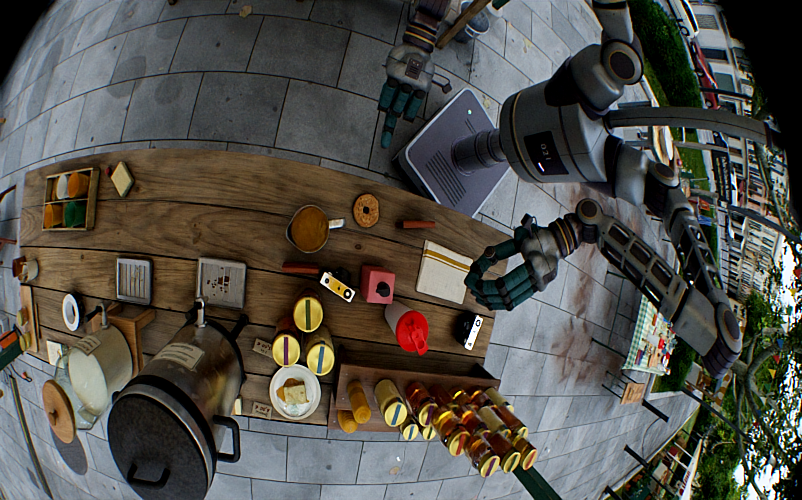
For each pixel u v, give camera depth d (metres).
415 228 0.893
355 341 0.943
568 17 1.466
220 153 0.652
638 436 4.728
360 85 1.374
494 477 2.716
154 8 0.690
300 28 1.149
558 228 0.543
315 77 1.288
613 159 0.551
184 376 0.421
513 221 1.918
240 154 0.673
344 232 0.834
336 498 2.160
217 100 1.153
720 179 0.967
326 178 0.772
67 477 1.269
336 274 0.815
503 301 0.638
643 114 0.395
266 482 1.931
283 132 1.342
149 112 0.999
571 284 2.298
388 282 0.782
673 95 1.853
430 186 1.398
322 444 1.972
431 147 1.336
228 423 0.459
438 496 2.515
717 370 0.239
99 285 0.599
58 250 0.476
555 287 2.234
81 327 0.595
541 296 2.204
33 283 0.425
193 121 1.141
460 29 1.145
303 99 1.313
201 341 0.546
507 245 0.652
